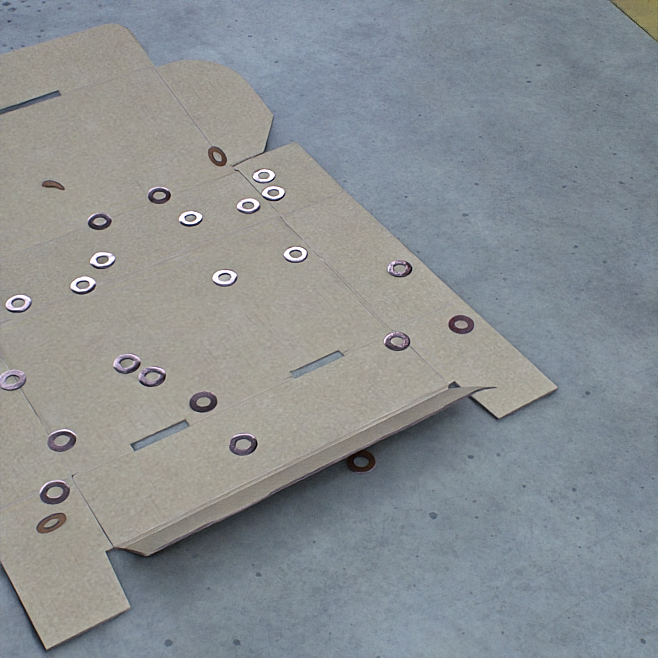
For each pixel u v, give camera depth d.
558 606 0.733
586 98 1.161
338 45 1.238
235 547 0.766
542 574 0.750
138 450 0.824
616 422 0.846
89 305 0.935
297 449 0.822
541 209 1.030
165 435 0.837
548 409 0.855
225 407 0.854
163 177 1.050
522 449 0.827
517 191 1.049
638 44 1.238
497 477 0.809
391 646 0.712
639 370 0.884
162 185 1.044
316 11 1.291
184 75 1.130
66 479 0.805
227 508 0.734
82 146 1.061
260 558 0.760
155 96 1.110
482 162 1.082
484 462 0.818
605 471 0.812
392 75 1.193
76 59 1.123
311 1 1.308
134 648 0.712
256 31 1.259
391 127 1.124
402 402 0.855
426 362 0.886
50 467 0.812
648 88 1.175
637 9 1.292
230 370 0.881
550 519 0.782
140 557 0.760
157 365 0.885
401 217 1.022
